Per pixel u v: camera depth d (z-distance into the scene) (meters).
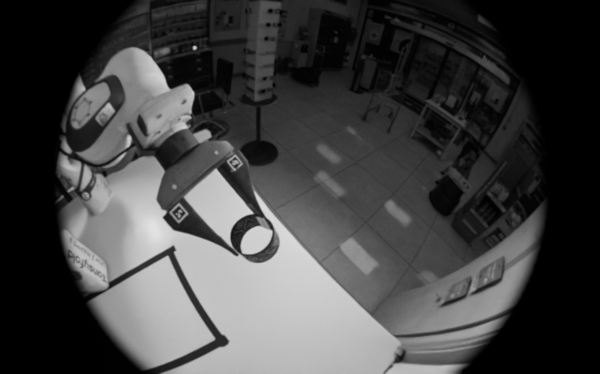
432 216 1.812
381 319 0.867
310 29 4.096
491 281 0.303
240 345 0.326
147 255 0.423
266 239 0.547
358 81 4.001
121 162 0.214
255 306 0.407
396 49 4.621
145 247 0.437
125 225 0.461
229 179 0.258
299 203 1.712
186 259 0.453
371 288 1.236
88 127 0.107
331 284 0.476
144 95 0.159
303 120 2.761
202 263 0.458
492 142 3.400
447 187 1.747
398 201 1.899
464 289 0.417
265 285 0.452
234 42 3.342
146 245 0.443
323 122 2.807
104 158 0.162
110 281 0.314
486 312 0.237
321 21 3.758
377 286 1.249
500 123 2.983
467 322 0.281
